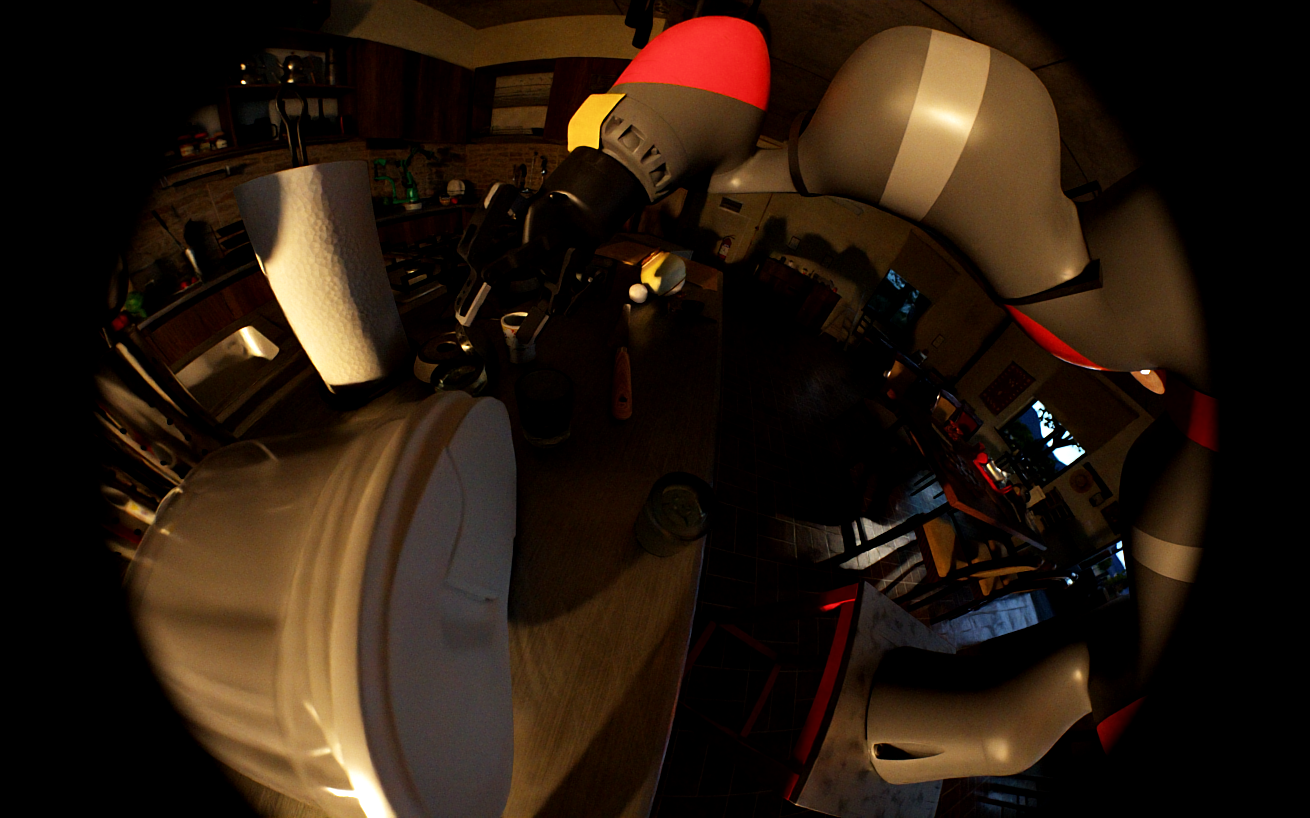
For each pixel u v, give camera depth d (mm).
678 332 485
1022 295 79
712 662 778
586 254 200
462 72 785
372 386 206
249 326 175
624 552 195
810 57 708
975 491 781
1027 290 73
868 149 80
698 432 312
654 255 514
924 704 138
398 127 752
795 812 319
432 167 1385
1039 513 1482
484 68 848
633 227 2200
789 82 1097
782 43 673
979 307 2883
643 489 240
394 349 219
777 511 1370
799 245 3576
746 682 733
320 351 143
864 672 234
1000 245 68
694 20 69
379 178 962
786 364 2818
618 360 337
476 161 1664
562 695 113
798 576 1114
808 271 3835
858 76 51
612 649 142
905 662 215
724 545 1157
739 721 616
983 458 1012
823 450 1891
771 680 655
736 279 4313
